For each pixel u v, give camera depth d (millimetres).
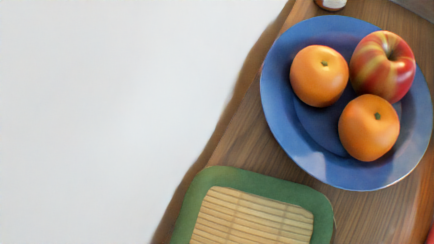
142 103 138
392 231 179
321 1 277
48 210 93
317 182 217
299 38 250
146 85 135
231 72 244
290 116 226
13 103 62
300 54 212
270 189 215
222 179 227
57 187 96
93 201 127
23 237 78
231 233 207
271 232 201
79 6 73
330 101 211
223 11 175
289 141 210
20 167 72
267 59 242
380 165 187
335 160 202
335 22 247
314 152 206
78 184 110
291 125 219
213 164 244
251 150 242
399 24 260
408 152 181
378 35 180
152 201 201
